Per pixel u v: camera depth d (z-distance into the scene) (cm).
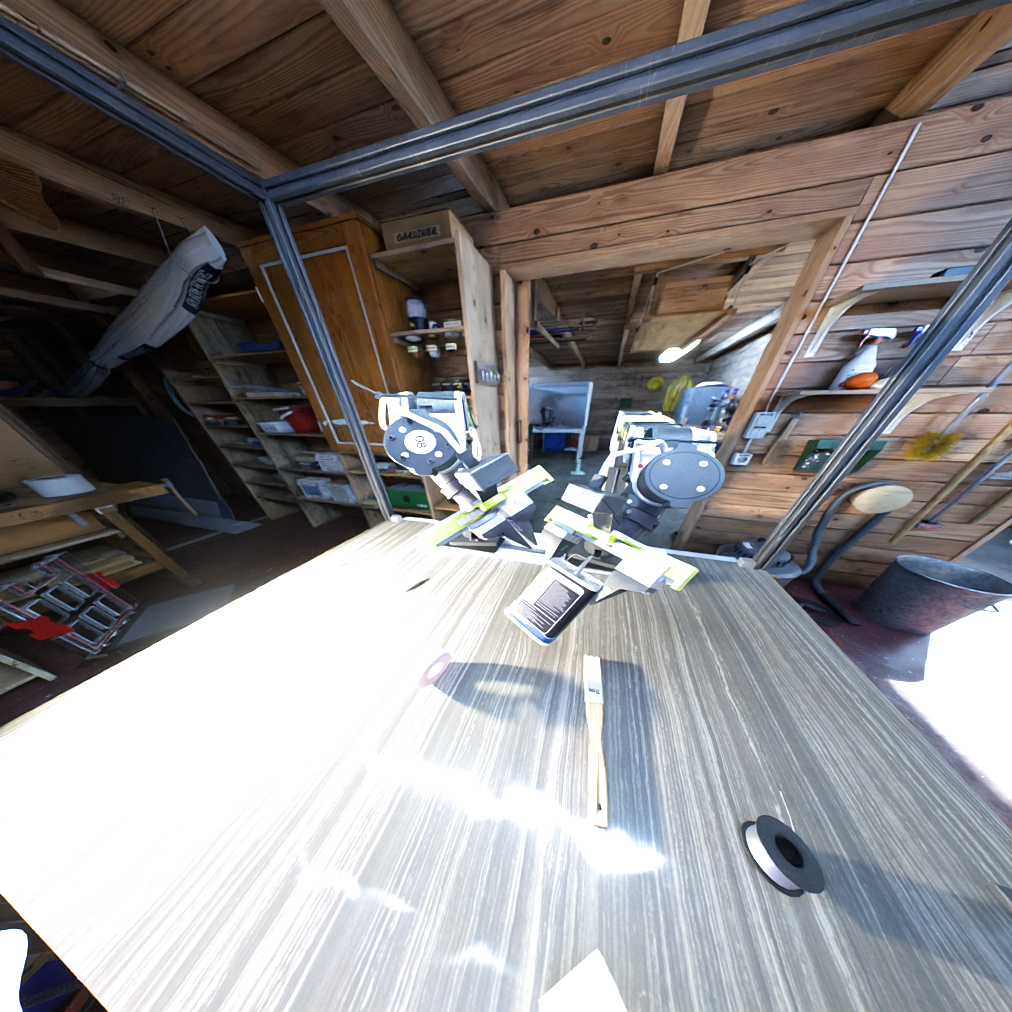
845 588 156.1
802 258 162.5
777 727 36.2
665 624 53.1
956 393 91.9
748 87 75.7
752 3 58.6
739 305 235.1
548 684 42.0
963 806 29.1
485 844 26.9
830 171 82.1
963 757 82.2
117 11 56.8
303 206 103.4
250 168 85.7
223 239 125.8
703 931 22.3
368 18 53.1
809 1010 19.4
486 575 68.7
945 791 30.2
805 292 98.2
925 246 84.9
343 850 26.6
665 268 148.9
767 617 54.6
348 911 23.4
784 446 124.6
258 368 181.6
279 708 39.0
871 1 27.8
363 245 102.3
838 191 83.7
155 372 238.0
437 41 63.4
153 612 135.1
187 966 21.1
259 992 20.2
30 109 75.6
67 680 107.8
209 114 76.0
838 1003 19.6
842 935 22.1
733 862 25.7
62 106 75.1
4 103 73.8
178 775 32.1
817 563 155.6
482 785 31.0
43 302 138.8
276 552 199.8
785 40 29.8
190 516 256.0
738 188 88.6
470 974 20.7
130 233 135.1
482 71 69.8
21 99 73.0
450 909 23.4
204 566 183.3
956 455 111.4
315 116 80.0
